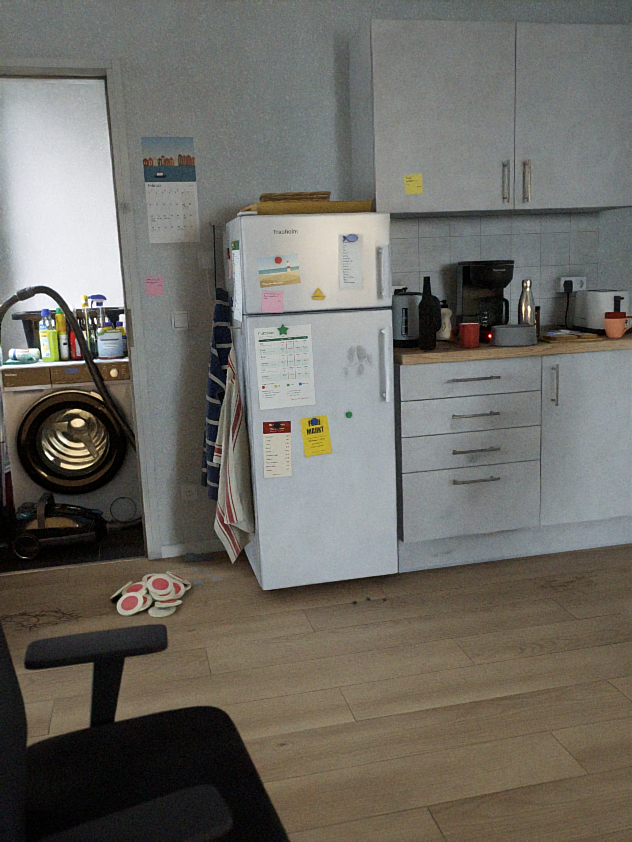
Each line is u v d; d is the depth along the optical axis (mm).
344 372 2978
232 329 3017
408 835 1788
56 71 3132
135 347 3383
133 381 3406
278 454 2974
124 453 3914
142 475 3485
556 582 3134
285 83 3350
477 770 2003
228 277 3277
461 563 3352
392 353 3010
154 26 3198
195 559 3511
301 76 3360
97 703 1488
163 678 2518
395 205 3210
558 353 3170
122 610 3000
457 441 3180
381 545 3136
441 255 3629
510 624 2790
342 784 1970
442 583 3167
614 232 3815
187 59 3247
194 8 3220
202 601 3089
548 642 2649
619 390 3308
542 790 1920
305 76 3364
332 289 2912
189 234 3364
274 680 2476
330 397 2983
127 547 3736
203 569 3420
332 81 3393
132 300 3347
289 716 2276
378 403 3030
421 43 3122
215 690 2432
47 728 2270
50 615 3023
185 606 3050
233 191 3378
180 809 1042
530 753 2063
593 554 3411
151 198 3304
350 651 2641
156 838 991
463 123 3216
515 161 3293
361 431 3034
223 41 3266
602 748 2073
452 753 2075
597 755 2045
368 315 2961
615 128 3369
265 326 2880
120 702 2388
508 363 3172
